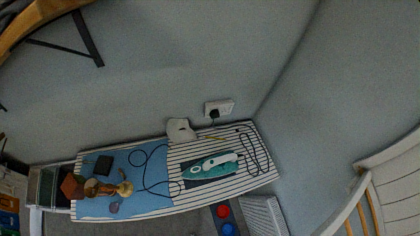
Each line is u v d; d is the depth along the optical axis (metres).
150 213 0.433
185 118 0.603
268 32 0.313
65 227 0.703
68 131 0.399
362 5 0.101
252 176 0.569
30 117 0.234
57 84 0.228
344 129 0.271
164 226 1.010
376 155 0.163
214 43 0.316
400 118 0.100
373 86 0.164
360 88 0.202
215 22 0.264
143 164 0.545
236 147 0.653
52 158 0.513
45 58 0.153
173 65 0.342
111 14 0.173
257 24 0.286
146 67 0.319
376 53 0.129
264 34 0.317
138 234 0.919
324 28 0.247
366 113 0.197
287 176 0.556
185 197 0.490
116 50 0.246
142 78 0.346
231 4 0.229
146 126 0.566
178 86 0.418
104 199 0.424
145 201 0.457
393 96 0.113
